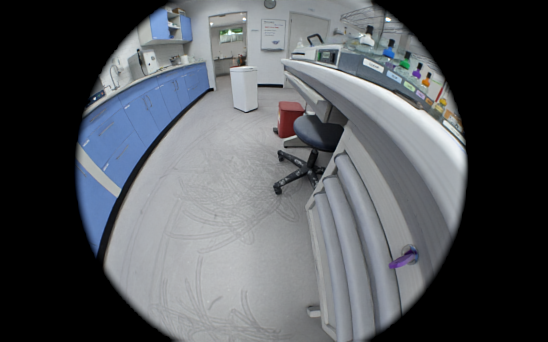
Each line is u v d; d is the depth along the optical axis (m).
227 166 1.122
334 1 1.074
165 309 0.320
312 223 0.442
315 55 0.284
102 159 0.495
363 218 0.155
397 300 0.060
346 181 0.207
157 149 1.278
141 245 0.558
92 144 0.377
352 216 0.227
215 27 3.264
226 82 3.691
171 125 1.635
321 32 1.824
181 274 0.514
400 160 0.102
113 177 0.622
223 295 0.479
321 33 1.845
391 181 0.125
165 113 1.372
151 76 0.894
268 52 2.291
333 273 0.213
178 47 1.654
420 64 0.115
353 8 1.085
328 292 0.253
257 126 1.581
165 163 1.120
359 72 0.157
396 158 0.108
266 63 2.514
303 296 0.494
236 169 1.103
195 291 0.462
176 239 0.660
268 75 2.770
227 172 1.077
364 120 0.160
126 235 0.562
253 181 1.027
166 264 0.529
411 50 1.302
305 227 0.792
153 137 1.198
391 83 0.158
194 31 1.574
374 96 0.104
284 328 0.359
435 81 0.181
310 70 0.273
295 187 1.003
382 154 0.132
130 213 0.696
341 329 0.114
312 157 0.858
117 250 0.449
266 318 0.404
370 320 0.082
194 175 1.037
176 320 0.293
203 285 0.499
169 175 1.018
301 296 0.495
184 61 1.708
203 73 2.297
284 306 0.456
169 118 1.486
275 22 1.688
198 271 0.552
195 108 2.100
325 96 0.277
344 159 0.228
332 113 0.316
